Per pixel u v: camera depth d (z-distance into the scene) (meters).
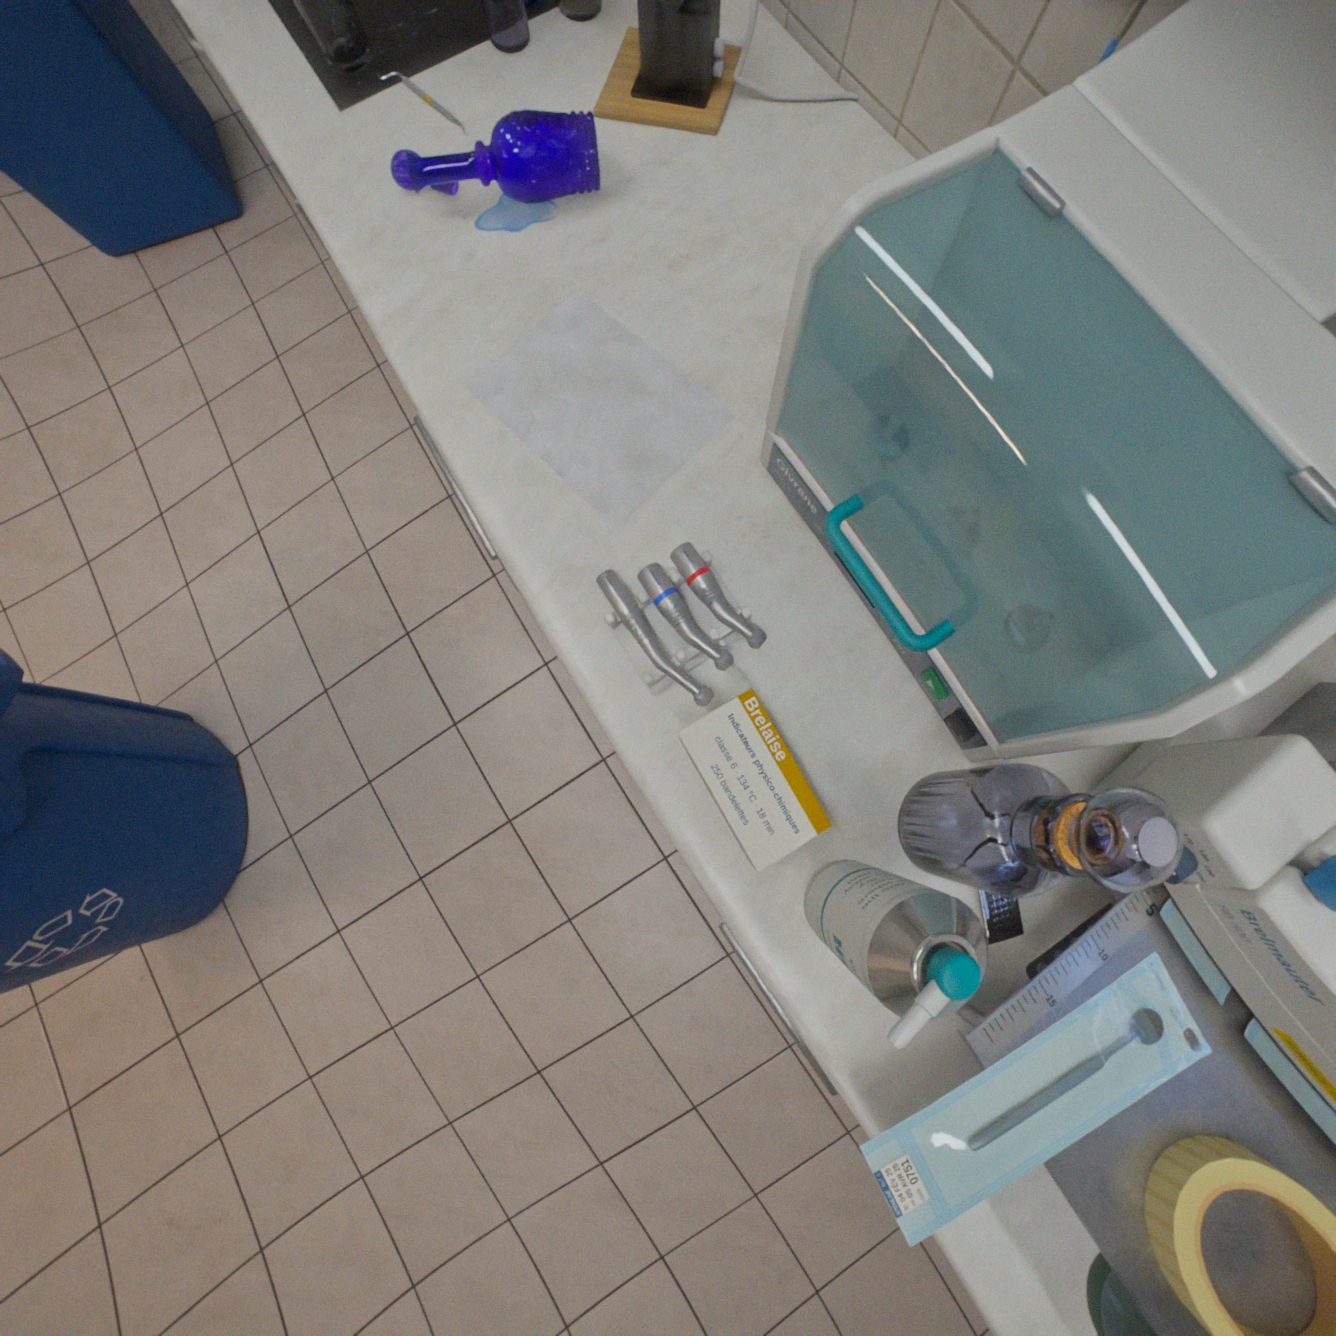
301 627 1.440
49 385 1.588
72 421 1.565
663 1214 1.186
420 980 1.285
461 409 0.548
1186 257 0.268
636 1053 1.258
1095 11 0.426
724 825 0.478
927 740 0.490
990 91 0.507
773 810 0.443
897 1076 0.439
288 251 1.675
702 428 0.541
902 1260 1.164
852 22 0.583
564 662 0.508
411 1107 1.229
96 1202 1.194
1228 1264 0.350
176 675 1.418
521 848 1.344
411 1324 1.145
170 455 1.540
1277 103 0.285
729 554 0.519
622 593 0.486
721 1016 1.274
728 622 0.482
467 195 0.603
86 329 1.625
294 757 1.380
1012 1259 0.411
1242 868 0.311
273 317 1.626
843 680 0.499
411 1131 1.218
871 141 0.618
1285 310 0.262
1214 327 0.260
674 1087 1.243
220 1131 1.215
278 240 1.684
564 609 0.511
